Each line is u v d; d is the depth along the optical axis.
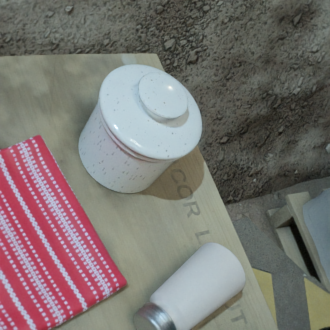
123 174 0.520
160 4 1.220
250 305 0.555
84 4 1.113
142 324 0.462
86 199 0.528
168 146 0.491
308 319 1.232
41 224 0.480
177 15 1.264
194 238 0.565
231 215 1.690
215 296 0.483
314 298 1.271
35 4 1.048
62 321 0.444
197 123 0.523
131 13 1.189
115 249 0.515
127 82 0.504
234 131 1.560
